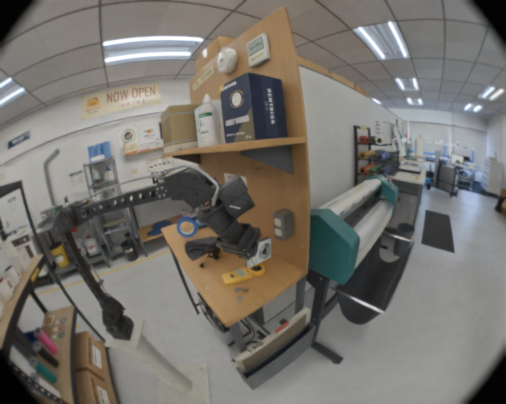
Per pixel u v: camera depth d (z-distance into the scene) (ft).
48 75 2.548
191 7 3.066
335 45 5.910
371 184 3.417
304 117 1.637
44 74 2.311
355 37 4.808
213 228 1.282
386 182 3.688
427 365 1.495
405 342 2.461
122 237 8.774
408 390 1.217
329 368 2.644
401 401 1.059
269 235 2.606
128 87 7.285
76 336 2.137
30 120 3.778
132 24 2.896
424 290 3.668
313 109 3.796
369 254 3.487
